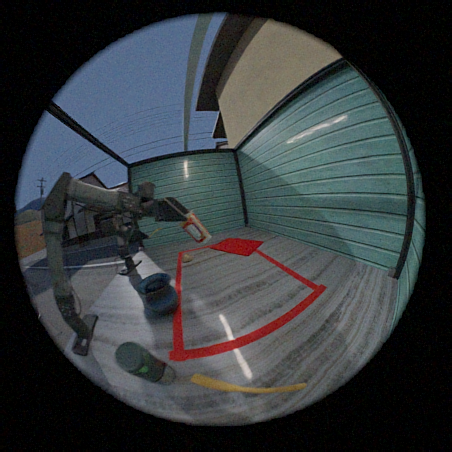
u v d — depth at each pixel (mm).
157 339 156
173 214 341
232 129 1092
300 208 513
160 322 213
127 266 519
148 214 357
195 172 972
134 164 785
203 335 182
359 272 171
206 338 173
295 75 207
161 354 115
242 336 168
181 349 139
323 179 347
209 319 231
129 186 803
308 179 424
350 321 71
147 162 836
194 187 985
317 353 60
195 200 999
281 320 182
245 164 936
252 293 304
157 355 110
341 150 220
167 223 954
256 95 563
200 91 1086
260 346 132
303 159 415
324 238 390
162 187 910
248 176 942
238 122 940
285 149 497
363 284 124
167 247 872
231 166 1051
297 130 375
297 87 211
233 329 192
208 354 129
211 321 224
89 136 225
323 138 272
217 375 78
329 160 289
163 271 505
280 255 483
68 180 108
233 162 1052
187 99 332
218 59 485
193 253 694
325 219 376
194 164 961
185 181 958
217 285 374
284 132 454
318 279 258
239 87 668
